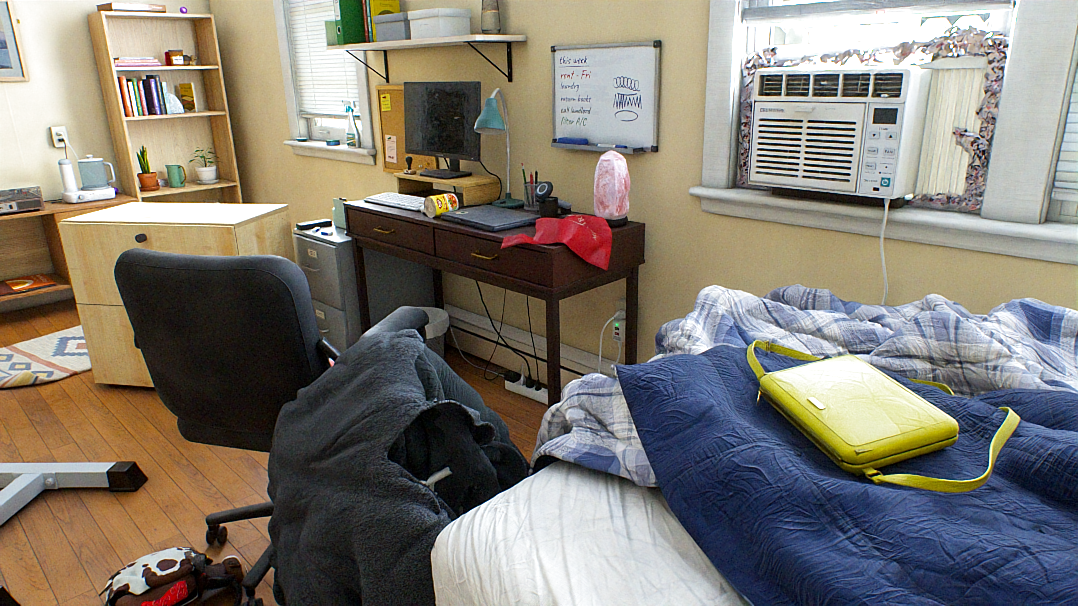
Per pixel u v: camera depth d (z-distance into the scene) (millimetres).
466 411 1173
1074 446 812
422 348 1240
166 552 1867
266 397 1566
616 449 1122
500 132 2498
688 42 2180
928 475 901
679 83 2237
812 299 1629
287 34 3944
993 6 1620
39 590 1869
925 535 771
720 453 968
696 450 992
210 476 2385
